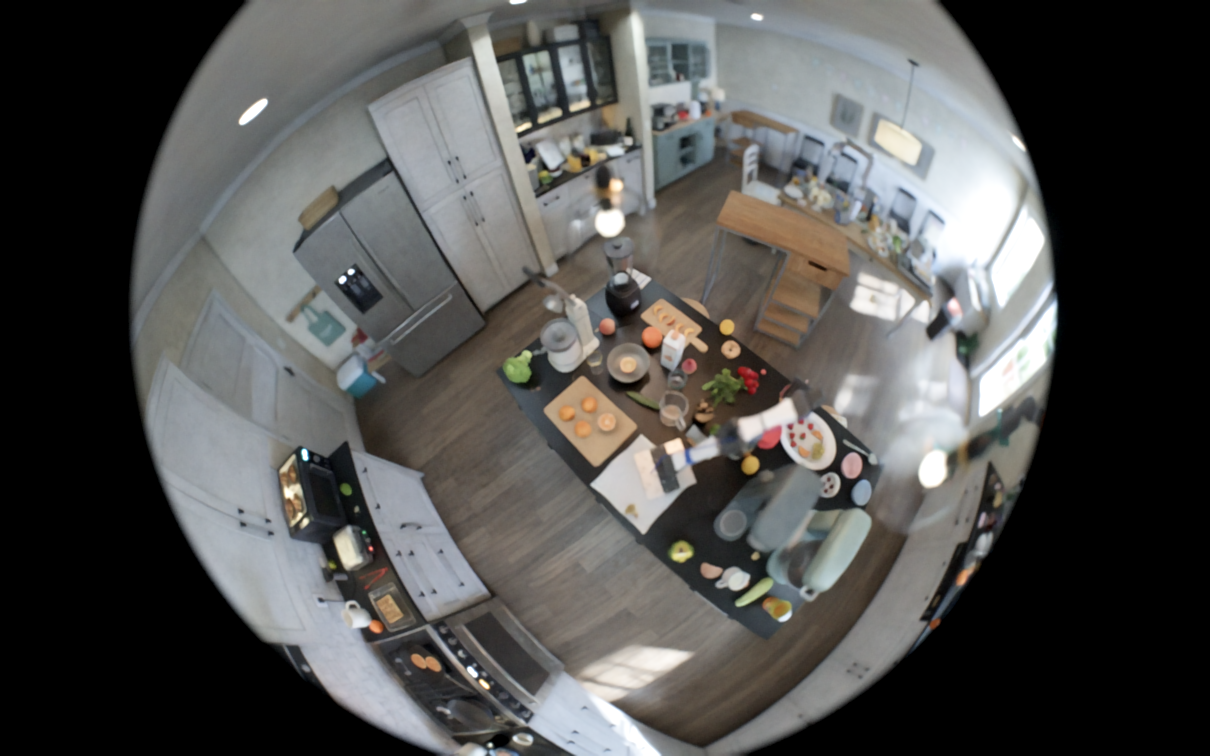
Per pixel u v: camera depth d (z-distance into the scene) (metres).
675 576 1.345
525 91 2.039
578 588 1.374
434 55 1.531
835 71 2.080
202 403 0.354
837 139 2.816
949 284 2.045
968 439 0.142
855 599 0.706
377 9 0.386
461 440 2.158
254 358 1.163
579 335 1.376
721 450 0.788
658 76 2.756
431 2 0.580
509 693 0.455
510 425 2.205
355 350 2.535
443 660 0.501
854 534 0.467
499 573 1.463
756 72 3.143
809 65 2.349
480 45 1.315
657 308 1.524
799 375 2.049
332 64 0.616
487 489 1.890
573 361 1.369
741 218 1.838
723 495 0.953
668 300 1.583
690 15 2.567
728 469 1.015
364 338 2.304
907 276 1.529
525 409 1.320
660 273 2.949
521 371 1.325
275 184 1.161
